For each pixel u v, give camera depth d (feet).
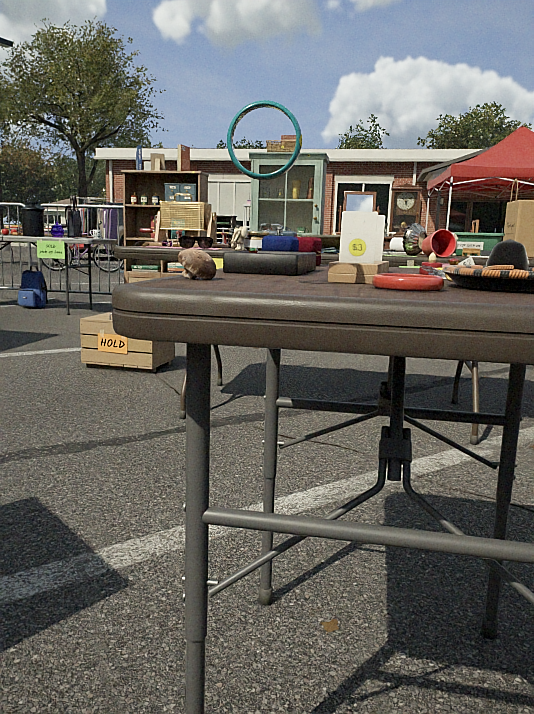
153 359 11.192
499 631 4.054
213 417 8.625
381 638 3.939
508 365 13.055
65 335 15.132
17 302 21.676
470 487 6.425
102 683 3.477
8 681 3.477
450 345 1.671
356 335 1.714
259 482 6.377
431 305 1.673
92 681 3.491
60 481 6.255
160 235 9.471
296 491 6.178
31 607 4.156
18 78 106.537
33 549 4.908
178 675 3.555
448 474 6.767
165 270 19.413
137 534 5.196
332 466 6.893
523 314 1.623
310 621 4.088
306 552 4.982
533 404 9.891
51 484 6.175
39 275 20.026
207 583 2.387
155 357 11.271
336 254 7.520
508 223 9.060
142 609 4.164
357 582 4.570
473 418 3.745
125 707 3.308
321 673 3.606
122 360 11.289
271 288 1.990
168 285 1.981
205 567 2.369
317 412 9.037
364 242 2.407
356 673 3.616
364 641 3.904
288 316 1.741
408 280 2.003
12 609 4.129
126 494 5.987
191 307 1.791
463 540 2.152
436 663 3.726
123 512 5.599
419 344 1.686
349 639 3.918
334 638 3.923
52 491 6.009
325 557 4.913
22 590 4.348
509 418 3.699
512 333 1.638
